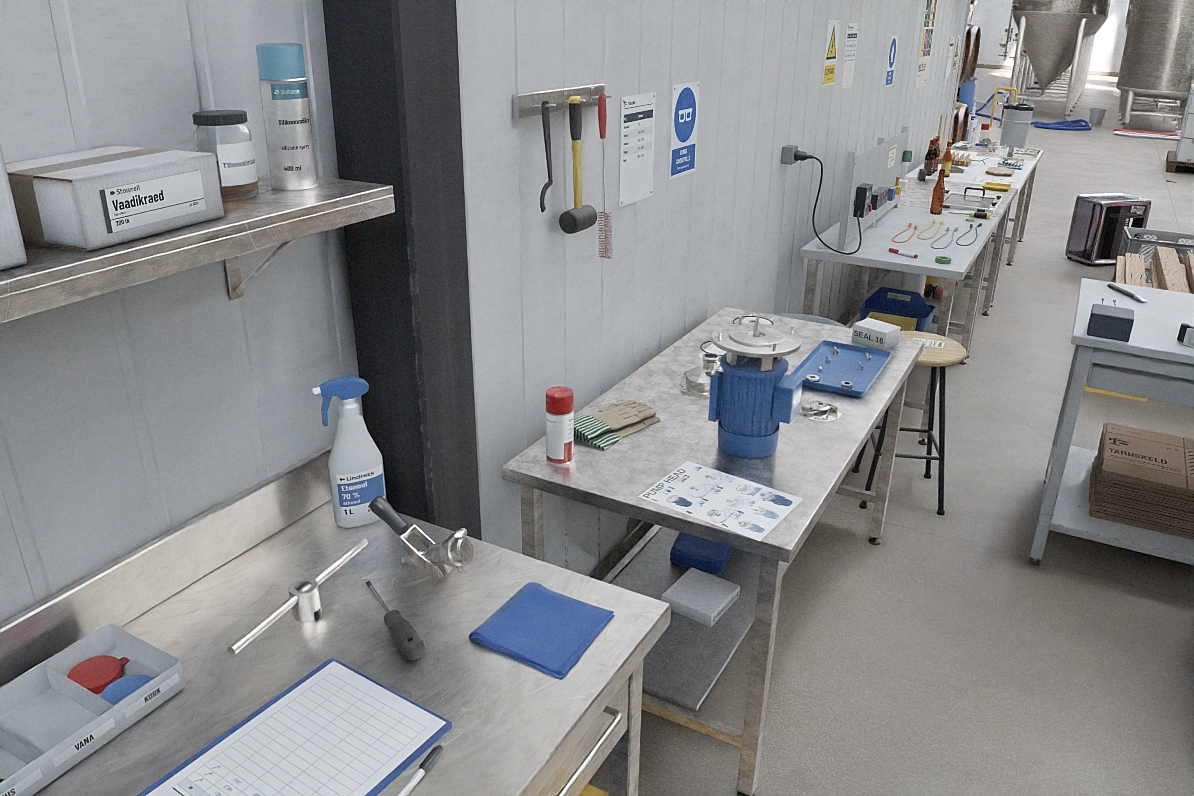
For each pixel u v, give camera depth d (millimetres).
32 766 1003
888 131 5370
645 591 2567
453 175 1535
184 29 1222
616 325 2619
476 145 1862
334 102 1449
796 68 3590
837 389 2487
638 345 2784
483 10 1788
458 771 1068
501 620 1314
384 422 1658
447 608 1360
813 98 3875
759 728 2017
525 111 1961
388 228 1487
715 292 3288
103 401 1233
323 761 1072
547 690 1199
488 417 2117
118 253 957
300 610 1315
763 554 1809
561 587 1414
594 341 2517
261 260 1430
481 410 2084
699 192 2964
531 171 2063
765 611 1894
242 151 1191
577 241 2317
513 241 2057
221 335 1390
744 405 2081
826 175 4311
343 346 1637
